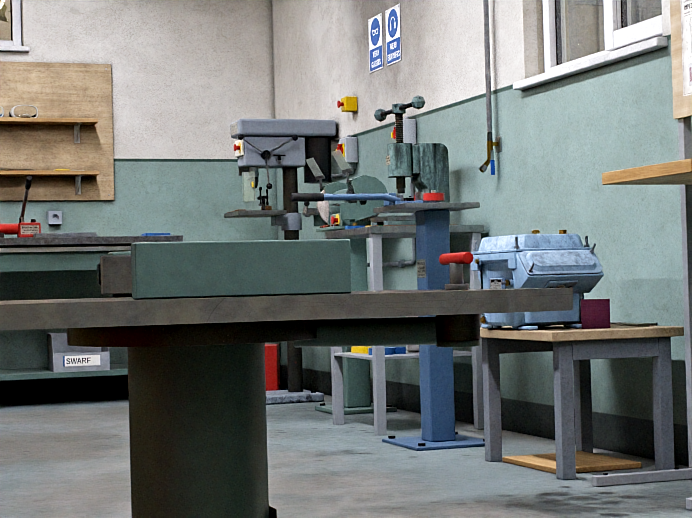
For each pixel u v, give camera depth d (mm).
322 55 7972
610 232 5046
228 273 1288
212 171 8716
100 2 8518
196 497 1408
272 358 8043
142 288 1262
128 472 4837
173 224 8628
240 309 1183
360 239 6935
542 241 4544
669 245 4691
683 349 4624
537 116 5552
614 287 5027
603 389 5113
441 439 5403
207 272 1282
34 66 8356
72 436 6091
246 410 1435
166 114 8632
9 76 8308
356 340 1442
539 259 4457
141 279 1262
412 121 6698
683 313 4621
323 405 7047
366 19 7306
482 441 5376
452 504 3954
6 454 5476
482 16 6004
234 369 1425
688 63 4286
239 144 7604
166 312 1162
